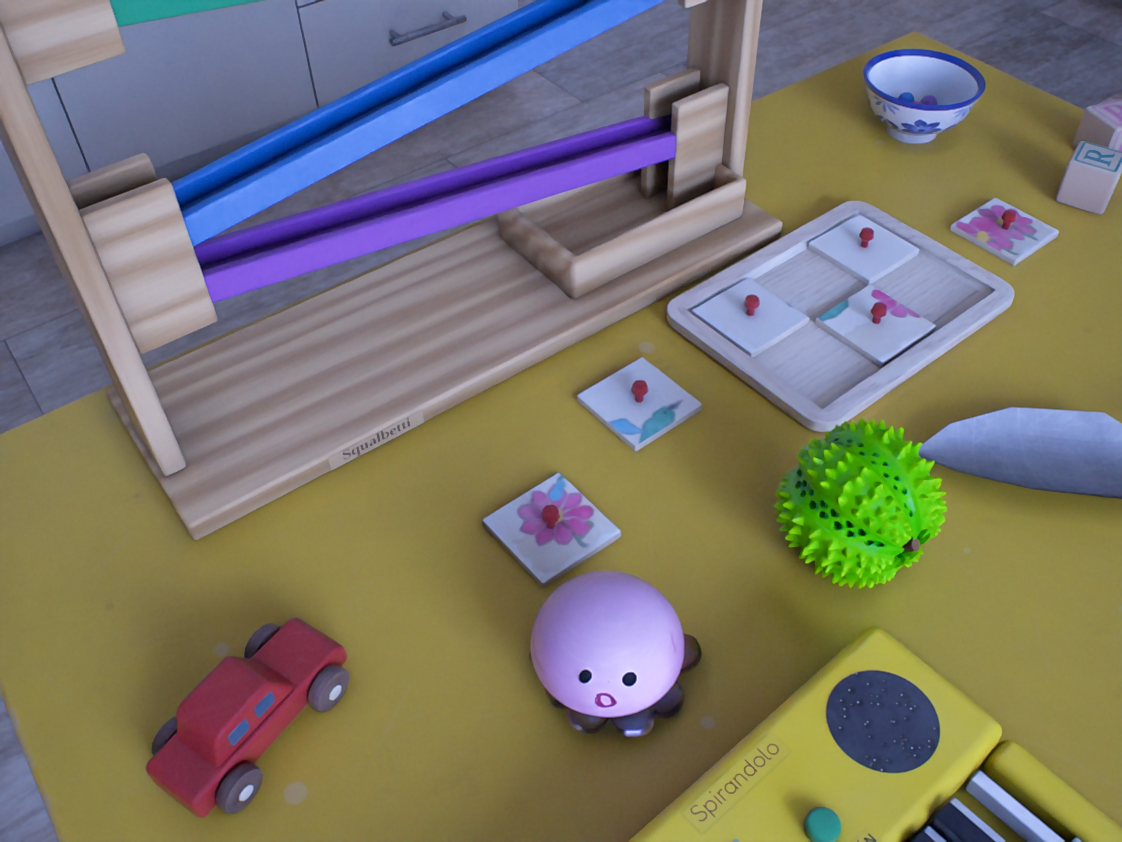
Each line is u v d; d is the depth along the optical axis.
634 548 0.620
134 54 1.576
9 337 1.532
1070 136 0.922
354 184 1.786
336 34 1.763
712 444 0.676
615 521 0.634
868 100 0.912
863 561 0.548
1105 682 0.549
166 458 0.636
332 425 0.674
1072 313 0.756
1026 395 0.699
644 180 0.824
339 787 0.521
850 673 0.511
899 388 0.707
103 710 0.554
